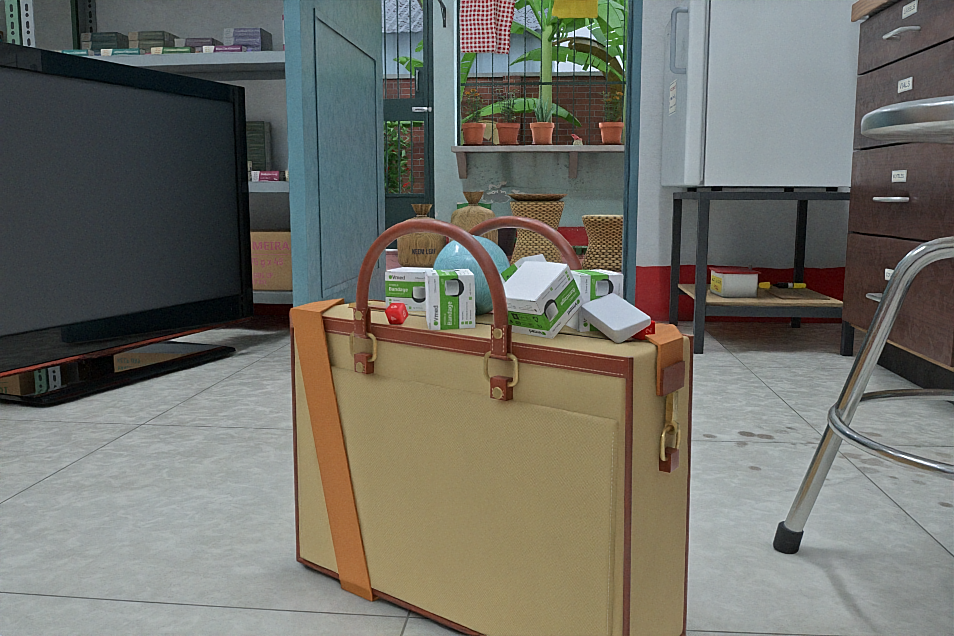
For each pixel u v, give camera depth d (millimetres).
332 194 1995
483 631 711
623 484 609
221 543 928
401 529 754
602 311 670
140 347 2022
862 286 1812
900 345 1650
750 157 1961
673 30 1959
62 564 870
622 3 9664
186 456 1239
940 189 1441
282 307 2705
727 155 1965
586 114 11256
